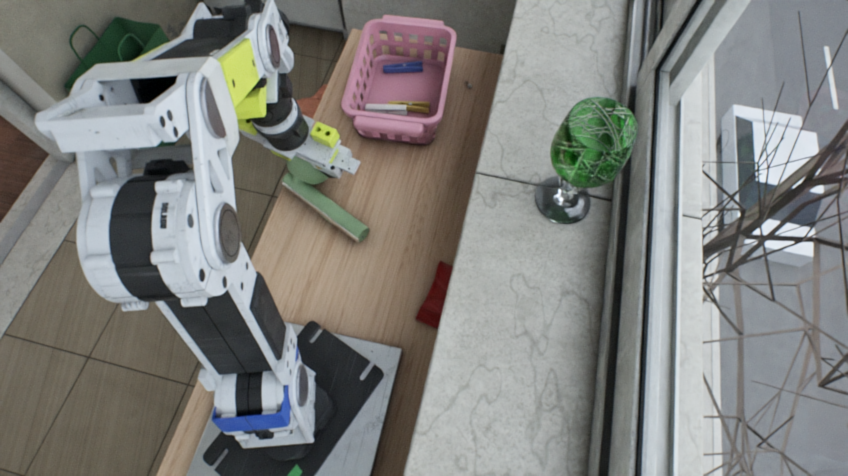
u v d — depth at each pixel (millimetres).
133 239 273
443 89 747
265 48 444
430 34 819
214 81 307
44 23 1383
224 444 582
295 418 479
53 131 252
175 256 273
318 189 762
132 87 331
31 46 1360
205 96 292
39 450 1328
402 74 861
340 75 867
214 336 391
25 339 1466
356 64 771
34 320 1490
